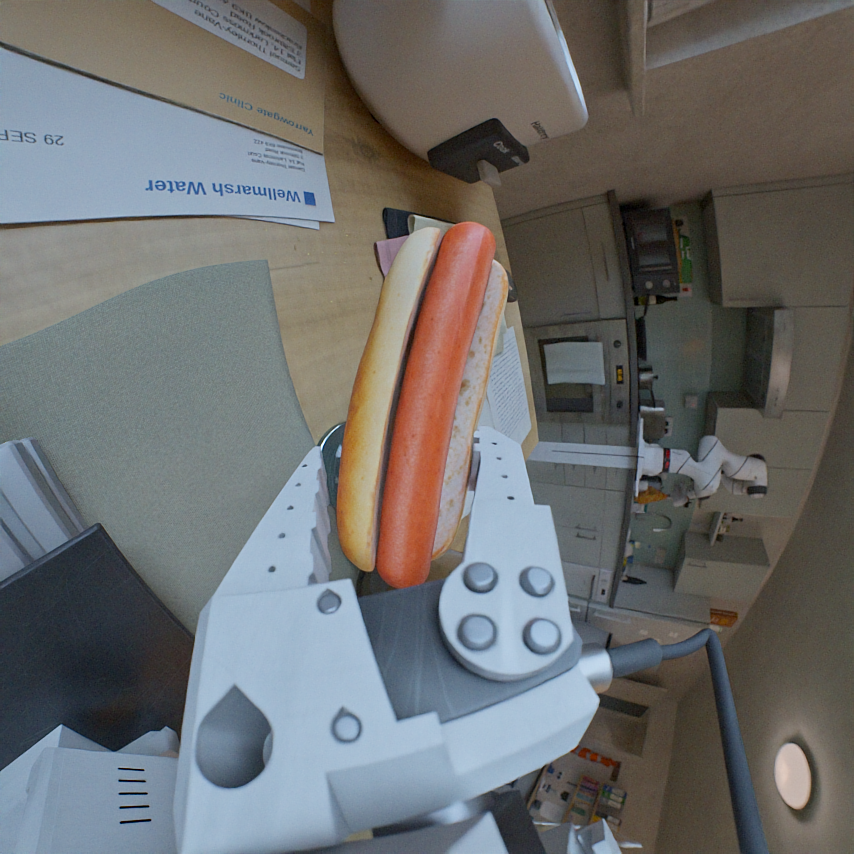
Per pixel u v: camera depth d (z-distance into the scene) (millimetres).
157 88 75
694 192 1036
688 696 2652
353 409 93
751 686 1409
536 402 1824
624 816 1916
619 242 1163
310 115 148
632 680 3290
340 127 174
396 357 87
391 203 228
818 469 1252
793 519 1468
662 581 2215
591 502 1935
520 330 462
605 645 1897
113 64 57
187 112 92
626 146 641
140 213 91
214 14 79
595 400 1597
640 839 1637
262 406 158
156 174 91
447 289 88
